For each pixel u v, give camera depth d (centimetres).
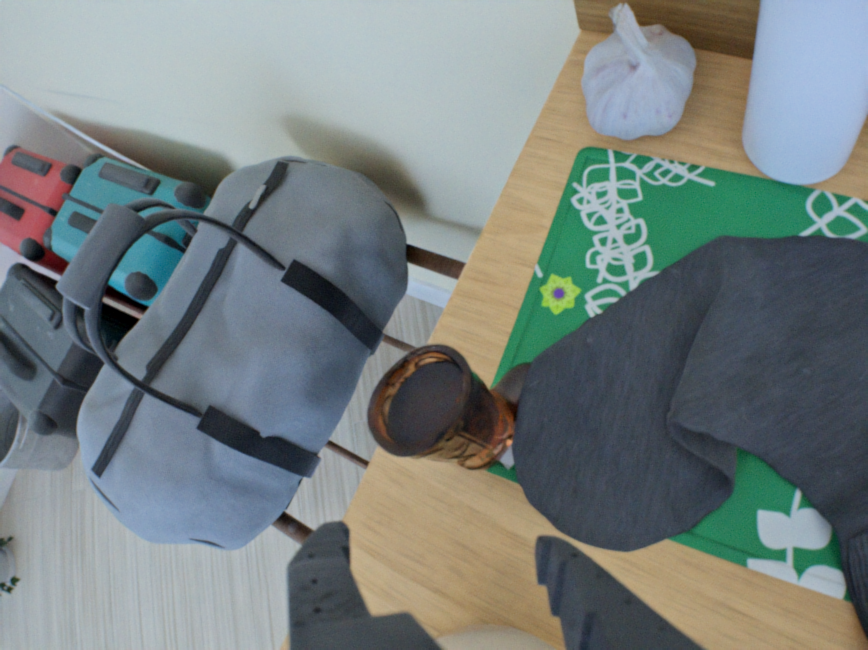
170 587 134.6
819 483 21.9
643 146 29.4
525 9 36.2
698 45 29.6
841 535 20.2
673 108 26.4
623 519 24.2
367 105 59.3
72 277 50.6
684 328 25.6
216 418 57.3
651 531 23.7
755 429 22.7
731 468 22.4
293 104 66.9
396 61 49.0
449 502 27.2
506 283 29.7
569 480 25.4
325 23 47.8
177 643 129.4
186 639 129.0
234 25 54.4
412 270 118.2
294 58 56.1
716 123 28.4
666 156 28.8
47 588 148.3
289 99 66.1
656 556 23.6
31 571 152.3
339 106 62.3
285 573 125.8
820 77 19.3
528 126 49.7
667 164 28.5
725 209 26.8
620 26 23.9
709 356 23.1
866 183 24.9
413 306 135.2
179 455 56.4
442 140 59.4
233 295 60.7
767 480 22.9
